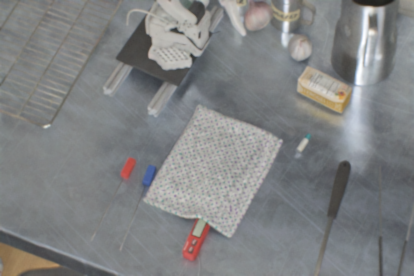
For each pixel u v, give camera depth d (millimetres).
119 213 2032
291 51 2210
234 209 2015
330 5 2315
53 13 2324
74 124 2154
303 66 2222
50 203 2049
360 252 1970
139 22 2303
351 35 2117
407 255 1964
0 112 2161
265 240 1990
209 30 2260
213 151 2086
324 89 2132
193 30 2115
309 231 1998
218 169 2049
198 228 1983
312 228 2001
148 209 2035
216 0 2333
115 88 2192
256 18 1976
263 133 2099
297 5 2225
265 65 2226
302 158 2091
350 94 2147
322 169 2075
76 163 2100
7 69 2239
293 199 2039
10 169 2096
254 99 2177
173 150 2089
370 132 2122
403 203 2027
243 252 1976
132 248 1988
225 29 2285
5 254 2786
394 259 1960
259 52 2246
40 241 2003
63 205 2046
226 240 1992
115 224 2019
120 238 2001
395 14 2091
